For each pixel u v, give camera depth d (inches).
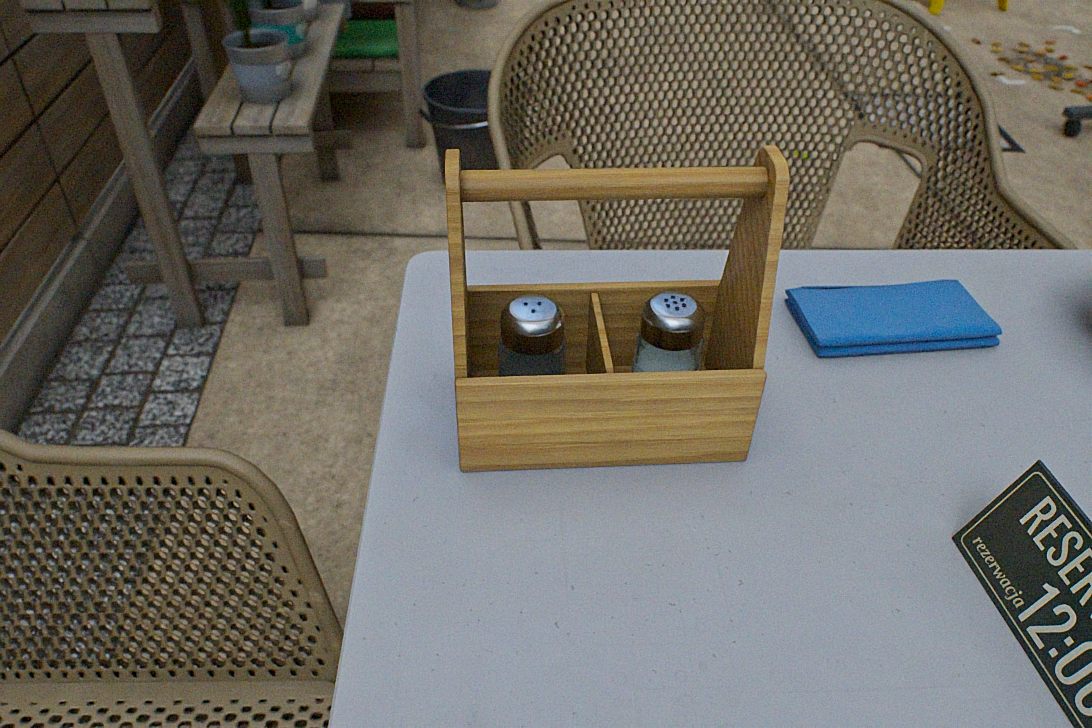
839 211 89.23
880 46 130.36
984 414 21.22
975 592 17.04
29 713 26.38
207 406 63.37
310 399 64.26
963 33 136.27
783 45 43.25
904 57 42.42
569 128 42.69
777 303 24.79
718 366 20.90
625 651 15.81
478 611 16.40
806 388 21.83
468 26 132.89
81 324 70.61
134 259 78.43
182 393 64.23
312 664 27.20
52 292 67.13
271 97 62.33
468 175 16.47
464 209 87.58
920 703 15.15
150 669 27.08
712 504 18.68
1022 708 15.12
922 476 19.50
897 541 18.00
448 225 16.28
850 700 15.16
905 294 24.09
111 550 52.71
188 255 79.17
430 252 26.49
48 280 68.13
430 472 19.22
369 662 15.50
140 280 68.40
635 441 18.99
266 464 58.92
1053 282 26.04
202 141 60.38
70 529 24.99
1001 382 22.22
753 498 18.85
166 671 27.13
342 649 15.73
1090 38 135.89
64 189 70.70
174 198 87.58
